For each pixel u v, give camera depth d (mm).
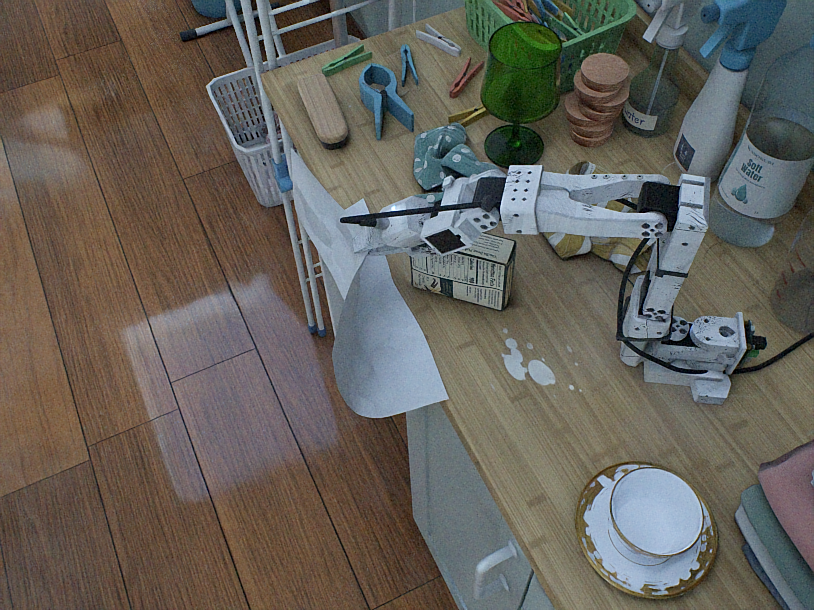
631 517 738
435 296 901
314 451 1685
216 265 1964
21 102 2309
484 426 812
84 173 2147
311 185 847
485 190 684
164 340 1849
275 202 2048
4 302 1923
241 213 2053
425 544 1570
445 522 1217
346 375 805
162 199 2088
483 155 1018
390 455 1675
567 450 794
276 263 1961
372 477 1649
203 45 2424
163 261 1976
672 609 709
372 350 881
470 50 1130
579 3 1112
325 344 1829
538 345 862
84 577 1556
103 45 2438
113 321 1882
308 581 1538
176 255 1985
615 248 906
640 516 738
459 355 858
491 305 882
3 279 1961
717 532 724
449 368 850
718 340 772
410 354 857
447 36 1148
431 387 834
